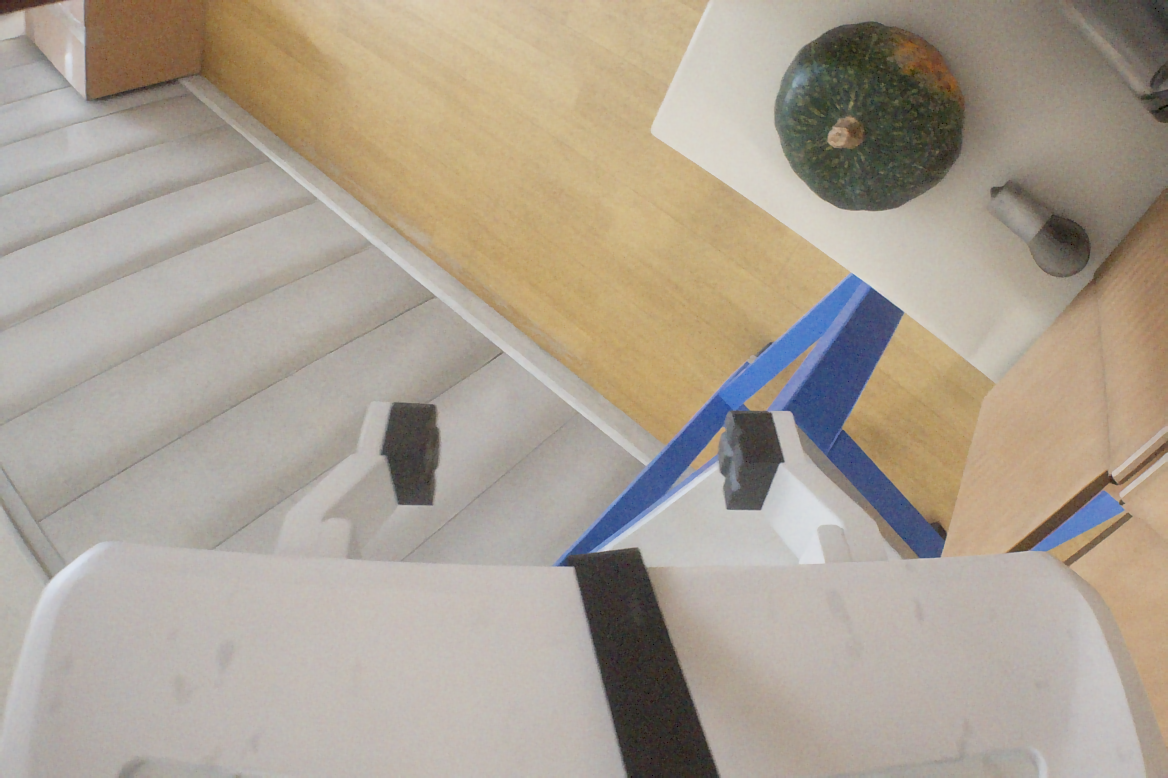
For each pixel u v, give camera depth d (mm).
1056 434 185
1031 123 242
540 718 100
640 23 1062
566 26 1133
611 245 1289
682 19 1023
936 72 224
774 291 1151
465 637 108
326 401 1223
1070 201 246
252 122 1696
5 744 84
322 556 124
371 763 92
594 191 1256
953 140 232
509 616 111
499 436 1313
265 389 1191
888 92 225
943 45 247
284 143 1680
